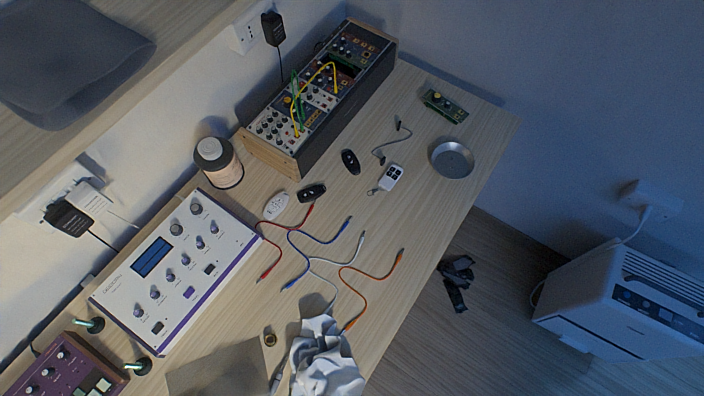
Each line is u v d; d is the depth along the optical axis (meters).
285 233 0.876
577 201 1.289
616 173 1.104
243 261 0.833
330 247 0.862
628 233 1.267
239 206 0.905
